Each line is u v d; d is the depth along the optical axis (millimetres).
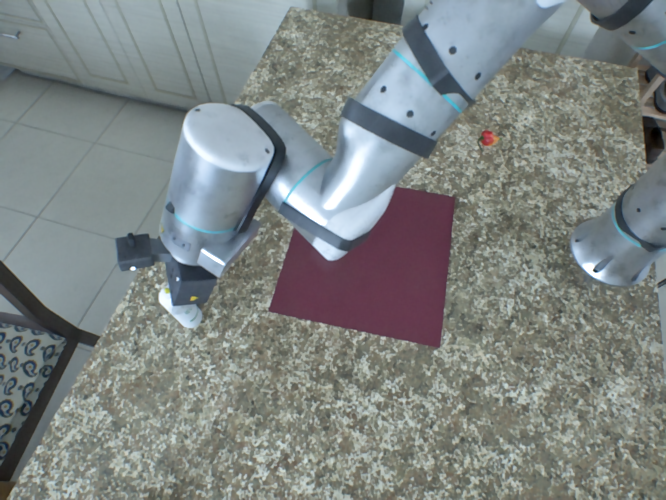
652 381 743
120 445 687
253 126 459
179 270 565
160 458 678
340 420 708
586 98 1090
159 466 673
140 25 1625
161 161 1954
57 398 1443
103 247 1731
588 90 1105
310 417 710
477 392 732
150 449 684
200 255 521
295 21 1238
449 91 423
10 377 989
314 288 822
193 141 413
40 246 1731
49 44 1868
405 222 898
